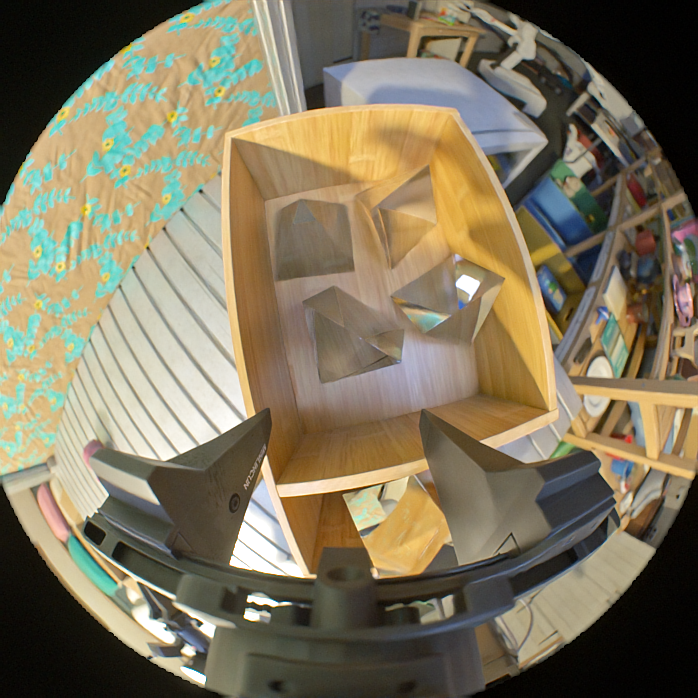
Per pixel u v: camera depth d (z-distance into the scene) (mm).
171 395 371
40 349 234
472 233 200
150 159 243
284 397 210
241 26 113
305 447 204
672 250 232
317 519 207
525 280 148
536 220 987
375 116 157
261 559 358
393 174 249
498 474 60
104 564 432
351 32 839
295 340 250
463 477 78
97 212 225
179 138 254
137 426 375
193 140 280
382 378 248
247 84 244
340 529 191
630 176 538
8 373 143
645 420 245
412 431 192
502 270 172
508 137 403
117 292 378
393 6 515
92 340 373
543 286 1128
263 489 365
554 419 139
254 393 144
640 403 252
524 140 404
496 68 923
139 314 376
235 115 294
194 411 370
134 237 338
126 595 512
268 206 256
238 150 166
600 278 569
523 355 167
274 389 187
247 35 138
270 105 322
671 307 222
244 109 294
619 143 547
